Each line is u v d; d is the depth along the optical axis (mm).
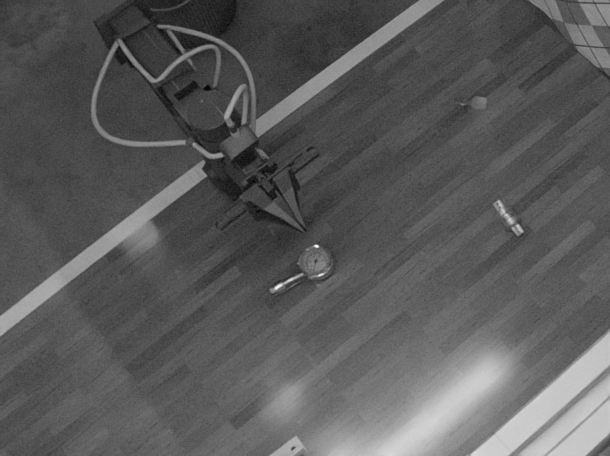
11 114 2664
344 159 1708
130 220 1665
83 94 2688
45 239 2497
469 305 1591
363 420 1510
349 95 1763
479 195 1675
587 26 1711
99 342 1566
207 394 1529
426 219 1657
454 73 1780
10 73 2724
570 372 509
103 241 1648
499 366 1546
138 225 1661
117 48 1578
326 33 2761
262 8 2802
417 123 1736
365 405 1520
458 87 1767
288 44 2747
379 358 1554
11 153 2610
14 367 1546
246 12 2797
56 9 2819
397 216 1660
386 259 1627
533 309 1586
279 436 1499
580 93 1758
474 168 1697
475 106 1747
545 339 1564
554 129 1728
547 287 1602
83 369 1546
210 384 1536
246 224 1657
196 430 1503
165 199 1682
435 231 1647
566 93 1759
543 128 1729
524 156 1706
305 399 1525
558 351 1555
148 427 1504
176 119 1447
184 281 1613
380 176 1693
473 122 1736
